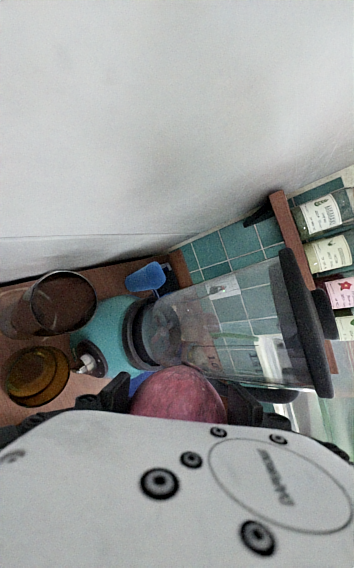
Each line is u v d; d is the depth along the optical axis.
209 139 0.120
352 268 0.394
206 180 0.184
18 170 0.089
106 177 0.123
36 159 0.087
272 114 0.113
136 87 0.070
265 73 0.081
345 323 0.318
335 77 0.093
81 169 0.106
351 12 0.059
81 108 0.071
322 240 0.327
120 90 0.069
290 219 0.285
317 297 0.152
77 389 0.318
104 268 0.438
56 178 0.106
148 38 0.054
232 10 0.052
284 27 0.061
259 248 0.502
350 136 0.183
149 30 0.052
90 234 0.221
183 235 0.454
